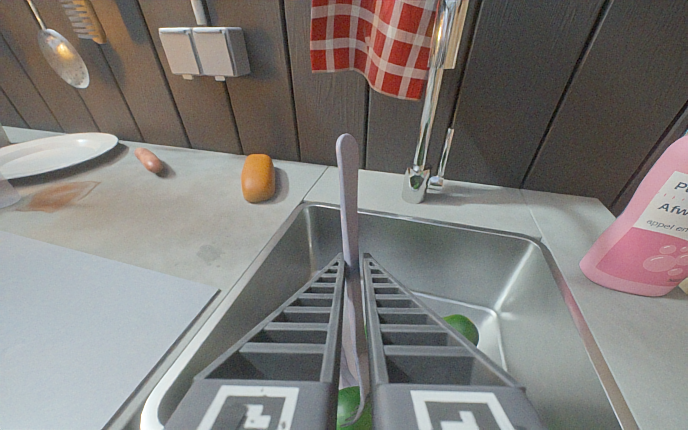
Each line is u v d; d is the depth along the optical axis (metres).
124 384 0.209
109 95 0.611
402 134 0.471
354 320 0.151
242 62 0.459
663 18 0.308
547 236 0.358
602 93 0.362
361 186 0.474
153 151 0.616
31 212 0.413
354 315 0.151
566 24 0.333
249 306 0.308
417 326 0.083
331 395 0.060
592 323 0.253
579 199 0.433
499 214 0.400
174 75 0.533
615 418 0.193
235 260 0.325
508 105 0.401
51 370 0.218
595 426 0.209
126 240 0.357
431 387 0.059
